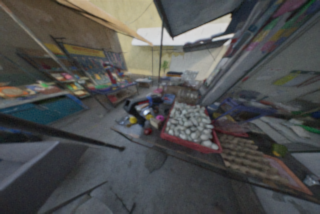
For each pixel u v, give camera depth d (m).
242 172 0.390
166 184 0.810
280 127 0.764
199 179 0.862
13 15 0.616
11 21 1.241
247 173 0.401
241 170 0.401
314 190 0.359
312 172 0.426
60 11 1.623
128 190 0.756
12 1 1.201
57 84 1.920
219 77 1.573
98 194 0.723
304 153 0.498
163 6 0.868
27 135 1.023
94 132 1.340
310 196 0.341
